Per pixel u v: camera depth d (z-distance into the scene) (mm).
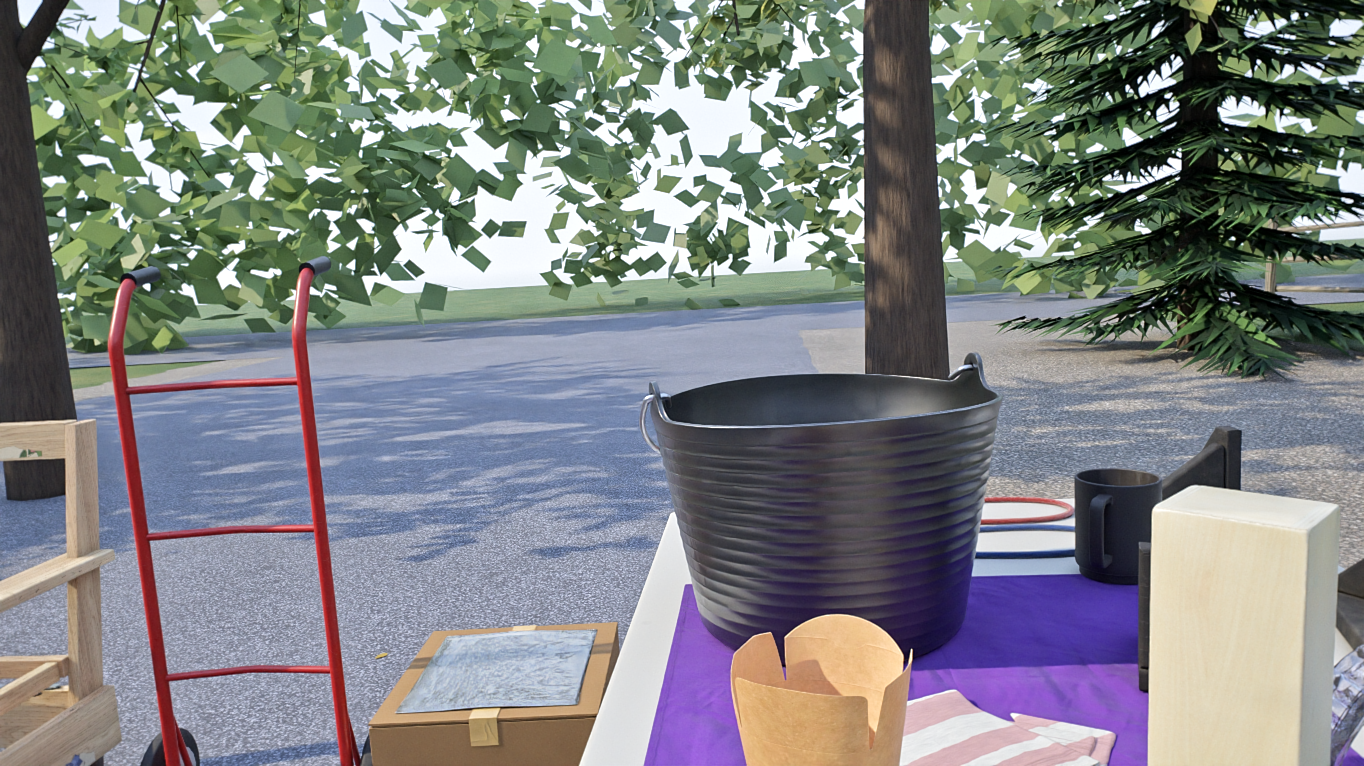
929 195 4554
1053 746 687
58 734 1911
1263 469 4405
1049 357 8967
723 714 778
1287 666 510
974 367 968
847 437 778
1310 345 8716
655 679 853
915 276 4558
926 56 4550
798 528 806
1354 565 891
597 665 1859
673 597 1057
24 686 1907
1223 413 5782
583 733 1666
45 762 1874
